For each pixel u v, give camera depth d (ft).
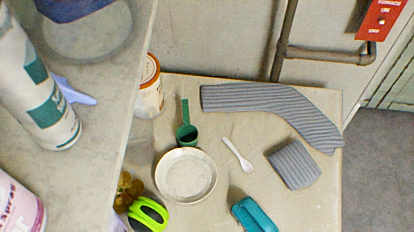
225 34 2.765
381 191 5.781
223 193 2.582
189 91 2.860
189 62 3.106
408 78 5.125
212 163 2.584
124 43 1.605
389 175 5.870
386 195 5.759
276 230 2.374
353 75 3.012
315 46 2.768
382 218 5.637
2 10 0.909
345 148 6.030
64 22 1.438
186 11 2.608
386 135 6.106
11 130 1.465
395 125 6.168
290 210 2.539
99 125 1.471
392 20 2.307
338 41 2.696
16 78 1.046
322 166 2.648
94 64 1.569
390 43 2.655
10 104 1.138
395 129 6.143
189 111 2.801
